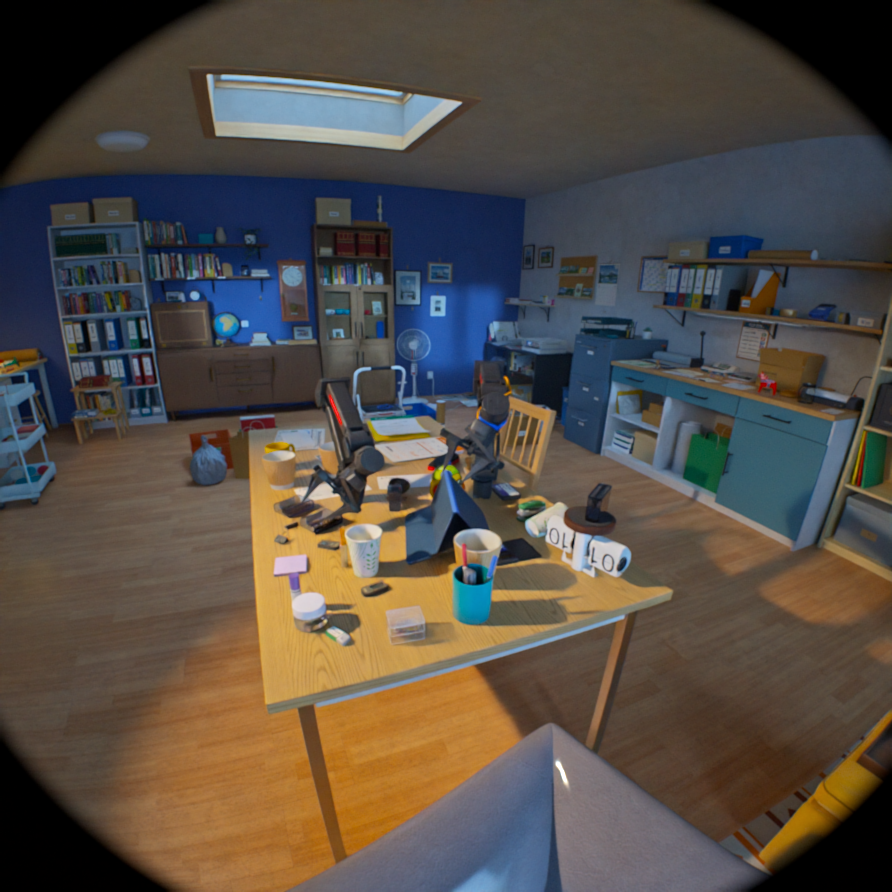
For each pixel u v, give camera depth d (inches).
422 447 74.46
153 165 146.10
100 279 164.07
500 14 62.36
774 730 55.79
